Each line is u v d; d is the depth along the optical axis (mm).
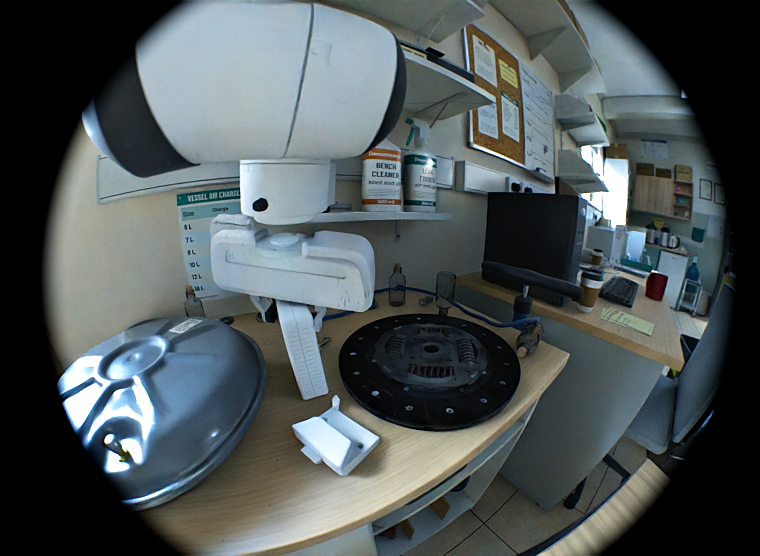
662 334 322
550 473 488
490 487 631
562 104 952
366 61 76
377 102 92
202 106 58
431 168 522
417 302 575
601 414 381
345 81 78
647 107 1233
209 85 53
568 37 614
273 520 111
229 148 84
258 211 164
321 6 60
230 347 225
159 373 153
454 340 364
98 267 263
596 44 920
